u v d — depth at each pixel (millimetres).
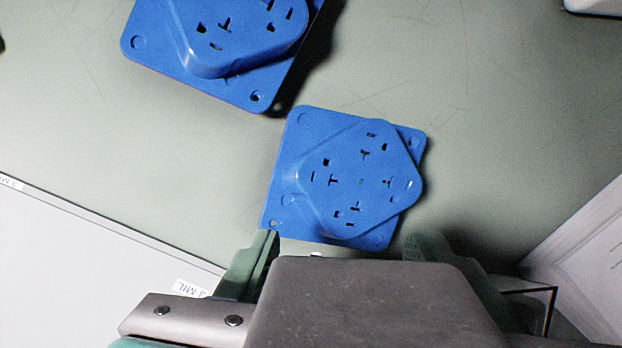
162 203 245
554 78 253
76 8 210
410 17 232
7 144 224
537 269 276
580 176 276
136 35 192
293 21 182
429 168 261
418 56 239
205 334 76
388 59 237
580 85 257
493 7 236
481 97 251
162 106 229
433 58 240
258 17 179
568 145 268
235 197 250
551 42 247
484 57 244
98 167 234
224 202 250
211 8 176
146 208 245
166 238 252
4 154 226
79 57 216
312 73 234
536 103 257
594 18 246
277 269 61
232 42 181
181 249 255
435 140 256
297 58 231
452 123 254
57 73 217
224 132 238
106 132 229
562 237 276
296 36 184
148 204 244
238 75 203
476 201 272
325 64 233
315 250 267
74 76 219
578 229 271
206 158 241
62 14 210
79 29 213
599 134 269
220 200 249
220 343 72
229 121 236
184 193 245
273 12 179
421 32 235
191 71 197
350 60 235
